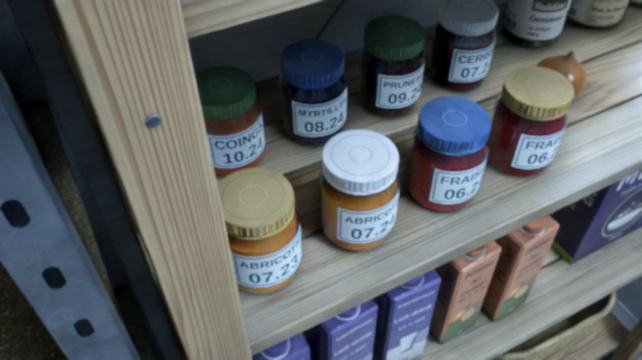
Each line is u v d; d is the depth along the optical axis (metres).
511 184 0.625
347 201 0.522
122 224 0.879
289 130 0.662
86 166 0.780
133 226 0.816
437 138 0.532
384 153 0.517
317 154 0.658
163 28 0.237
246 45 0.776
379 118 0.699
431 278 0.721
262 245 0.490
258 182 0.494
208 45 0.748
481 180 0.630
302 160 0.651
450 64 0.703
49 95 0.657
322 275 0.548
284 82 0.639
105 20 0.223
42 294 0.301
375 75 0.659
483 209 0.602
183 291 0.357
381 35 0.643
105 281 0.473
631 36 0.814
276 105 0.716
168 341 1.139
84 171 0.783
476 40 0.693
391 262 0.558
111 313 0.342
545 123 0.592
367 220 0.525
